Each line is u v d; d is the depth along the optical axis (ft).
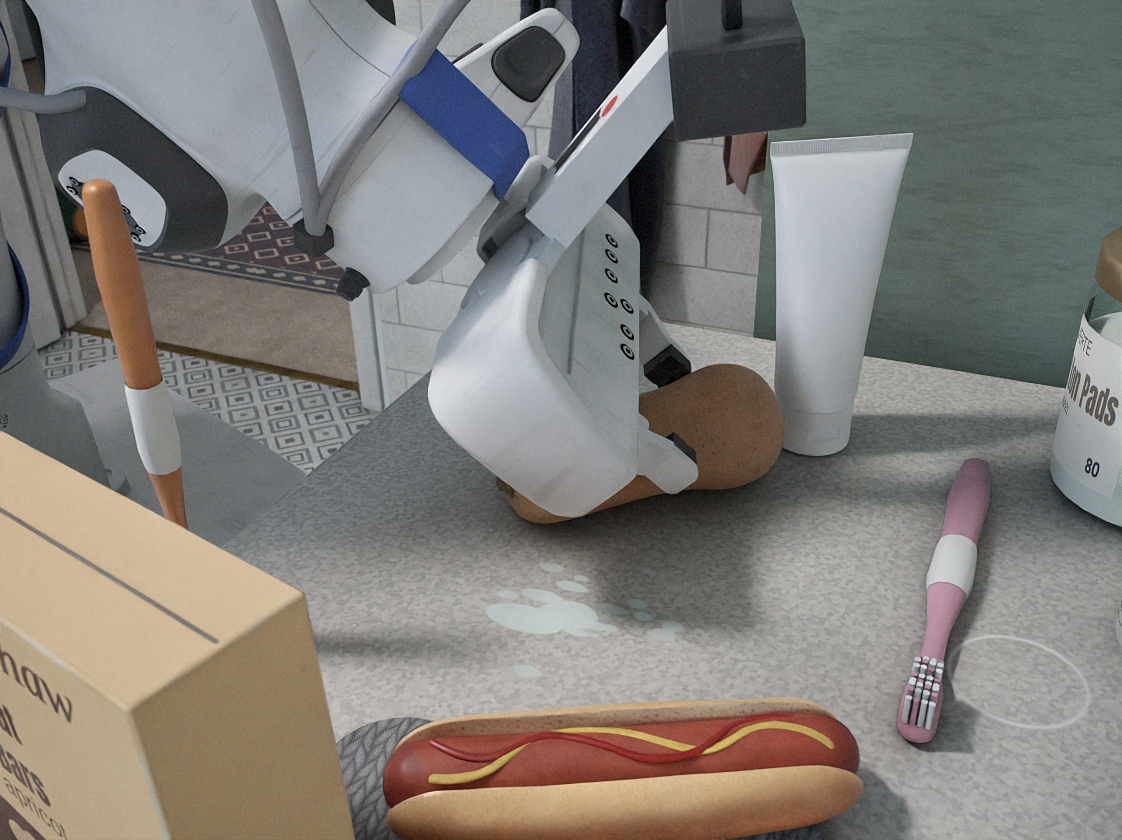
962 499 1.625
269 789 0.856
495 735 1.158
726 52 1.252
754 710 1.185
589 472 1.334
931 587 1.472
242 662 0.798
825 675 1.378
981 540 1.612
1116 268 1.512
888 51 1.993
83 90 1.388
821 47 2.036
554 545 1.621
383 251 1.387
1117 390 1.544
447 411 1.339
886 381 2.033
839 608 1.487
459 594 1.528
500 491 1.746
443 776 1.110
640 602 1.503
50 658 0.787
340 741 1.284
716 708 1.182
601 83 5.251
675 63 1.262
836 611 1.482
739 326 6.150
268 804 0.859
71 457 2.476
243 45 1.254
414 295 6.982
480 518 1.684
